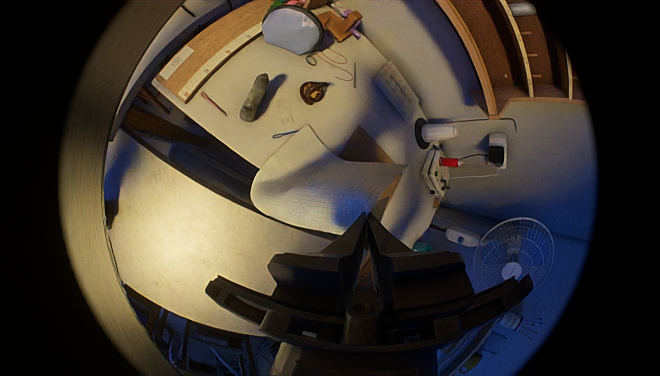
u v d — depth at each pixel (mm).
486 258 337
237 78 188
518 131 187
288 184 215
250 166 867
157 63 106
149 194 166
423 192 453
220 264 251
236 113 199
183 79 134
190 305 203
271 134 230
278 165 240
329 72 259
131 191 137
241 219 270
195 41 121
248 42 176
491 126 265
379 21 230
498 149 253
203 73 149
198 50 131
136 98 360
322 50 245
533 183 211
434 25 162
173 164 211
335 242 78
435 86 316
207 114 177
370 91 309
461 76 230
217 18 324
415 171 415
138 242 143
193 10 89
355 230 89
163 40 83
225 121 193
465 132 366
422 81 331
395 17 198
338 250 71
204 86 164
